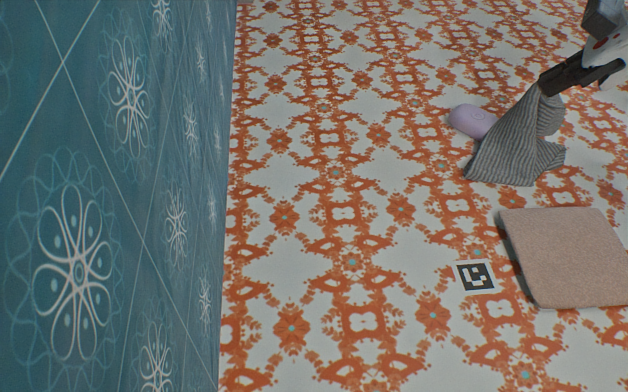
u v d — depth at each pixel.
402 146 0.684
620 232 0.576
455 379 0.445
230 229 0.569
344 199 0.608
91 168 0.181
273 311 0.493
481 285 0.520
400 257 0.545
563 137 0.707
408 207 0.600
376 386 0.440
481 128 0.677
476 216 0.591
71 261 0.157
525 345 0.470
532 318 0.492
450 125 0.721
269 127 0.710
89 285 0.171
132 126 0.237
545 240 0.541
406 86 0.794
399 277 0.525
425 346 0.469
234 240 0.558
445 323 0.487
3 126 0.120
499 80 0.814
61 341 0.144
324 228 0.573
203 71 0.482
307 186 0.623
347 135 0.700
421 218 0.587
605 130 0.724
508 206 0.604
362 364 0.455
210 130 0.503
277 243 0.555
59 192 0.152
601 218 0.568
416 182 0.632
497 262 0.542
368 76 0.813
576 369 0.451
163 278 0.276
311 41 0.896
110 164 0.202
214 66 0.571
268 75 0.810
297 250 0.549
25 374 0.122
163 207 0.288
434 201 0.608
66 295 0.151
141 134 0.252
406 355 0.462
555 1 1.074
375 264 0.537
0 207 0.117
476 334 0.478
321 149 0.676
